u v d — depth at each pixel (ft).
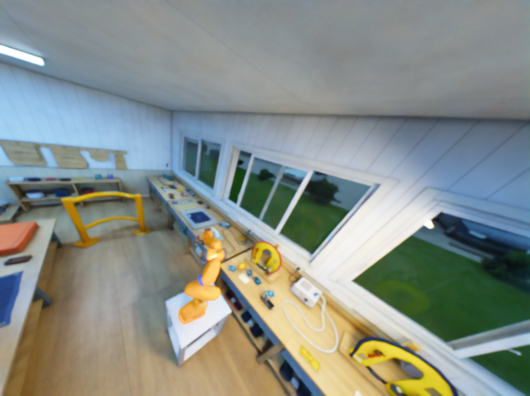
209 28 1.577
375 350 2.903
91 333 4.503
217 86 3.356
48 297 4.930
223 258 3.676
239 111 5.635
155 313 5.308
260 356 4.467
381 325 3.701
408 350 2.589
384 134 3.016
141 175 12.035
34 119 7.449
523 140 2.039
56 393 3.461
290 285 4.920
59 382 3.605
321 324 3.962
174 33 1.792
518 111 1.835
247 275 4.919
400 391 2.727
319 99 2.820
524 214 2.114
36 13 2.016
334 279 4.314
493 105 1.825
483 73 1.378
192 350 4.334
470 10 0.921
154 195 12.631
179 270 7.106
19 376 3.297
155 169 12.433
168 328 4.715
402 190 2.982
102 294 5.520
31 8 1.926
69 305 5.020
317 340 3.595
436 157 2.600
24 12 2.057
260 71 2.251
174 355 4.430
